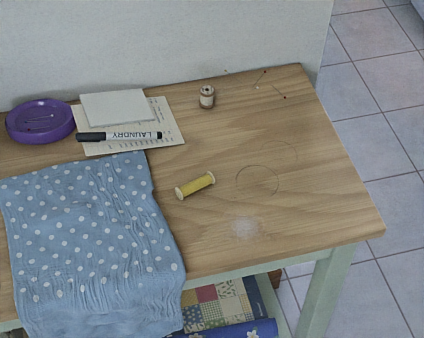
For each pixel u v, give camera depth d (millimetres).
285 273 1779
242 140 1008
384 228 915
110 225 895
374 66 2306
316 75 1167
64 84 1027
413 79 2271
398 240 1855
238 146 1000
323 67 2295
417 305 1729
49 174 949
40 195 923
